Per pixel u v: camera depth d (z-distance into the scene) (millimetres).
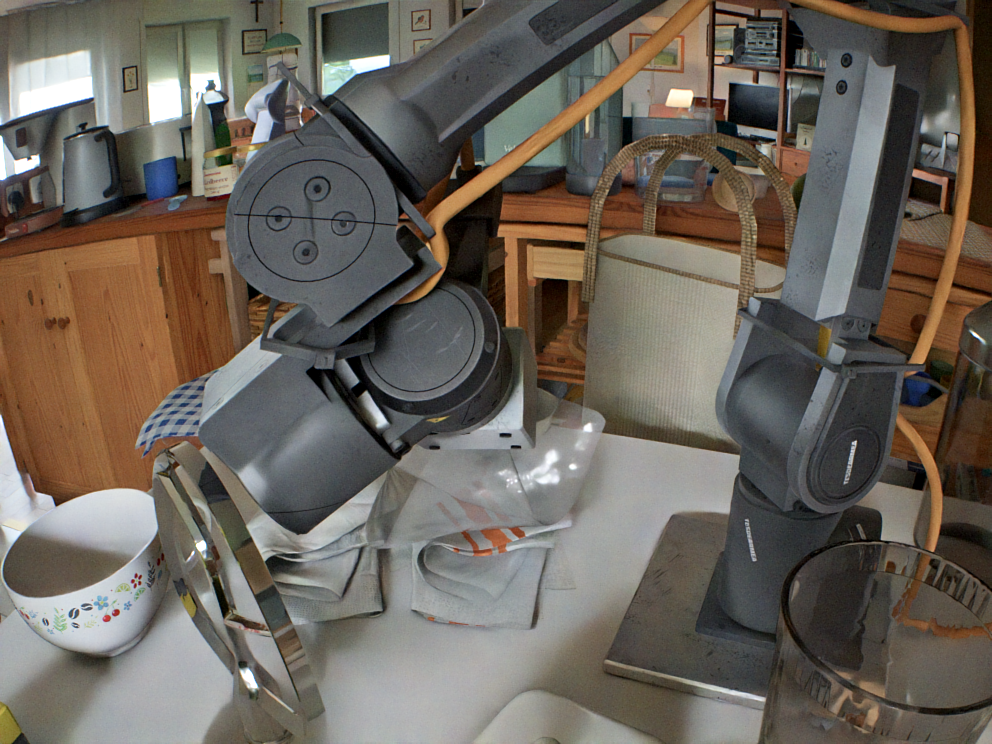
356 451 282
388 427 291
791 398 364
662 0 225
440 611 461
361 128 224
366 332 283
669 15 5602
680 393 772
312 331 255
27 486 2058
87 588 369
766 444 377
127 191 1470
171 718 393
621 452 641
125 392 1507
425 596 467
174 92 5767
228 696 410
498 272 1534
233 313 1362
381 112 216
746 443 400
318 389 269
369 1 6265
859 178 295
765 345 392
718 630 438
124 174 1444
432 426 310
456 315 281
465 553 486
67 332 1455
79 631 381
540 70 227
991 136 3037
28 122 1200
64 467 1747
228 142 1463
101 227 1245
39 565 432
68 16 3924
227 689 414
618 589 493
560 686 423
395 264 241
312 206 219
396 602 481
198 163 1293
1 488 2057
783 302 357
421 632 459
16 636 441
